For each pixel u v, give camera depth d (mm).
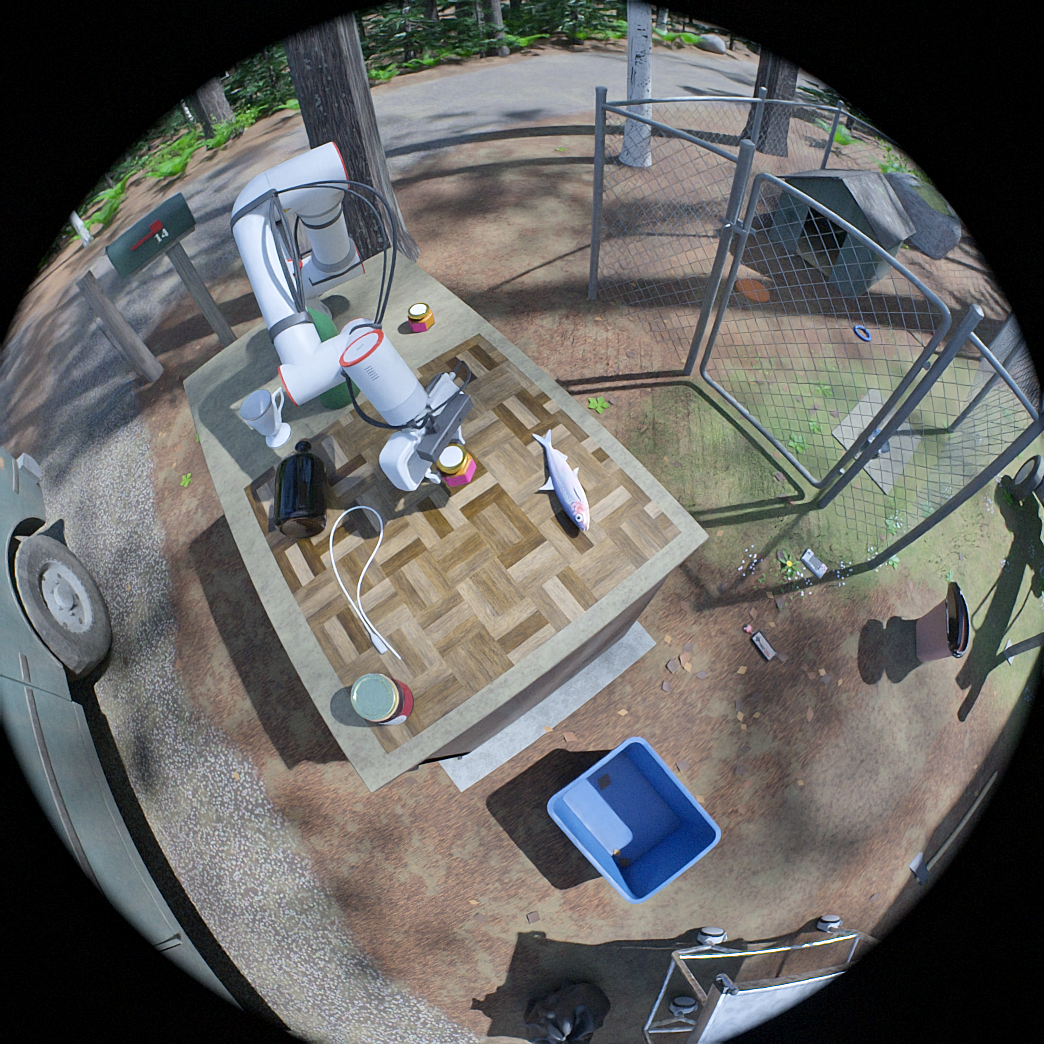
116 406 2669
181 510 2237
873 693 1660
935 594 1793
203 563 2102
